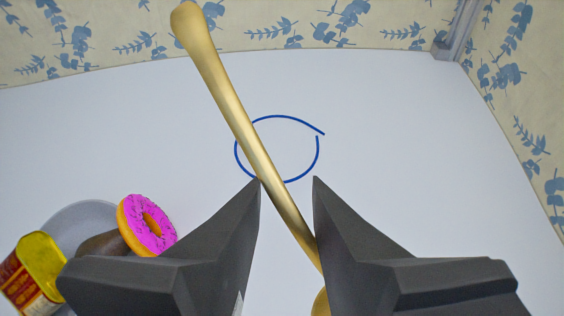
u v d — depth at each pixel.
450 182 0.496
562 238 0.418
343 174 0.504
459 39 0.651
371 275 0.061
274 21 0.642
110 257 0.055
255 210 0.110
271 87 0.626
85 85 0.644
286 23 0.649
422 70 0.680
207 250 0.076
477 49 0.622
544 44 0.427
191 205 0.467
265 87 0.626
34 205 0.453
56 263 0.320
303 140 0.545
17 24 0.528
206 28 0.139
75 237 0.411
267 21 0.641
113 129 0.559
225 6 0.599
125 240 0.342
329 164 0.516
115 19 0.576
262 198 0.477
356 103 0.603
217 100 0.127
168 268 0.051
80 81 0.654
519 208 0.462
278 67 0.666
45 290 0.282
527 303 0.363
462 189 0.488
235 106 0.123
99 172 0.499
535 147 0.476
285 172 0.506
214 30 0.645
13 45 0.565
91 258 0.051
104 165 0.508
